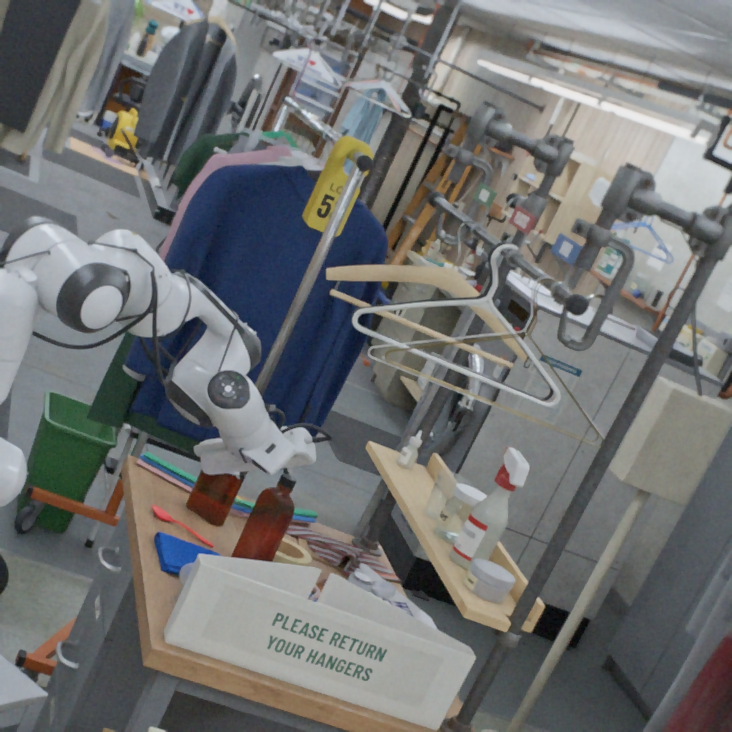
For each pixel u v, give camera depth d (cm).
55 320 761.4
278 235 375.1
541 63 1006.1
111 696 291.1
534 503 598.8
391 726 243.9
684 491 463.1
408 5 804.9
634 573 696.4
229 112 1112.0
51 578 463.6
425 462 621.9
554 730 529.4
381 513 322.1
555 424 587.2
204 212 368.9
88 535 509.8
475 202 300.0
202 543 283.6
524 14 851.9
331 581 252.9
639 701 591.4
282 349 353.7
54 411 515.9
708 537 574.5
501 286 306.9
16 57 549.4
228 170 368.3
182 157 434.6
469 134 293.9
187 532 285.6
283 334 352.1
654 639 585.0
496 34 1179.0
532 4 763.5
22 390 628.7
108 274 203.9
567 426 588.4
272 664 239.1
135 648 288.1
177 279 225.0
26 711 231.9
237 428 236.5
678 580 583.7
